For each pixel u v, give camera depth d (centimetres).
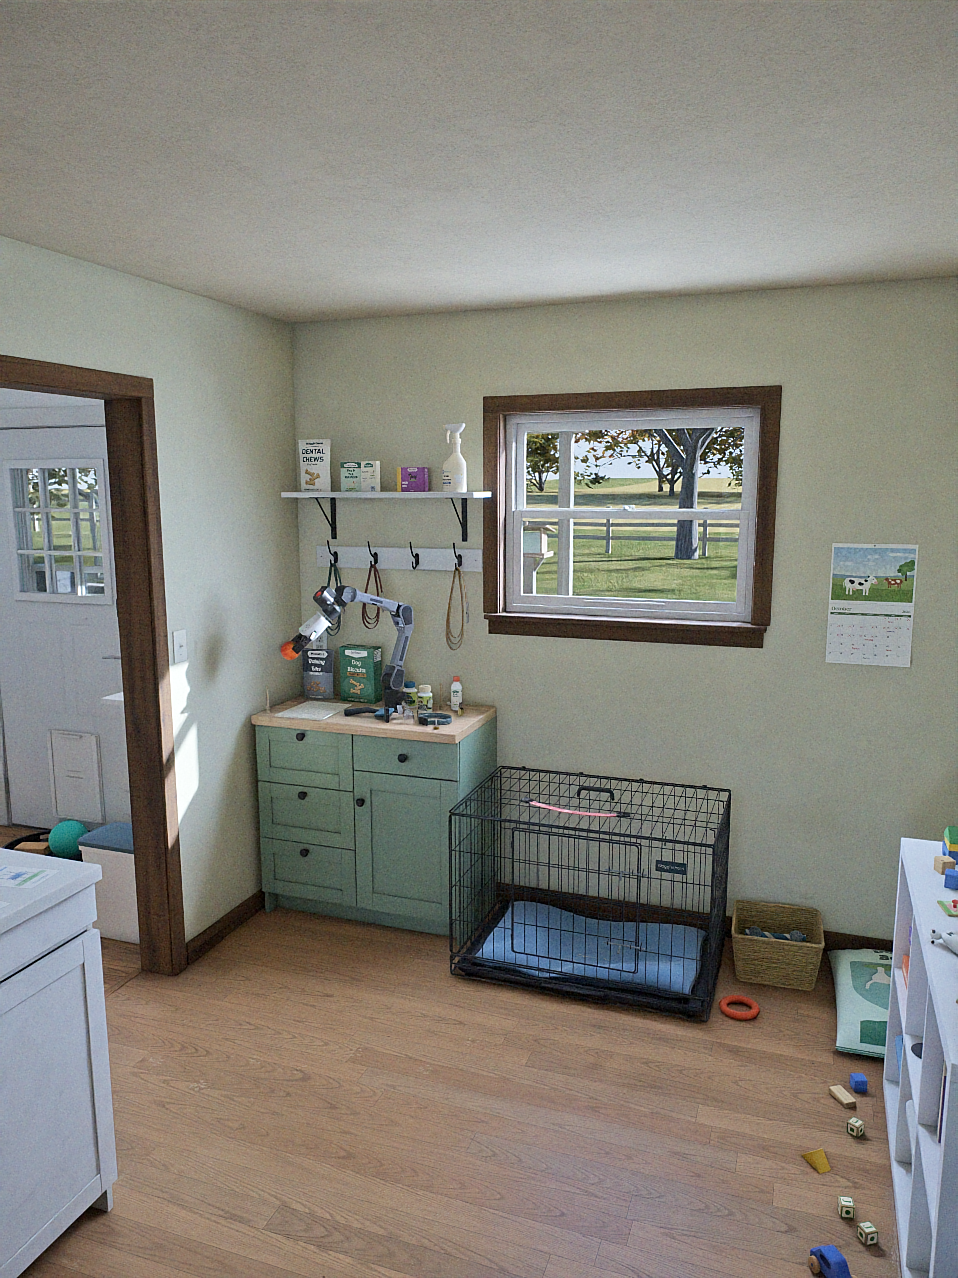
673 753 366.7
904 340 317.2
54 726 474.7
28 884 206.5
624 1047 298.1
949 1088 163.8
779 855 358.7
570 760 381.9
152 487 315.4
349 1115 266.3
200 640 347.5
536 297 341.3
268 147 189.4
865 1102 271.2
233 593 365.6
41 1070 205.3
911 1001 235.0
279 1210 231.4
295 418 400.7
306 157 195.2
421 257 281.0
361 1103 271.4
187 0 132.0
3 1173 196.9
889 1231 224.4
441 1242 221.5
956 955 200.1
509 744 390.1
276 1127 261.4
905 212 236.0
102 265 290.0
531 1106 269.9
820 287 323.5
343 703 395.2
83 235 255.3
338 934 373.8
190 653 342.3
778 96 165.3
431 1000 325.7
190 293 331.4
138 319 307.3
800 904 358.8
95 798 470.8
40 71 154.5
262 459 379.4
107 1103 225.2
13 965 196.4
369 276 306.3
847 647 338.1
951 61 151.8
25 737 482.6
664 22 138.7
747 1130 259.6
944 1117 166.7
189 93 163.3
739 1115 265.8
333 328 388.3
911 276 308.6
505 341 364.3
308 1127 261.3
